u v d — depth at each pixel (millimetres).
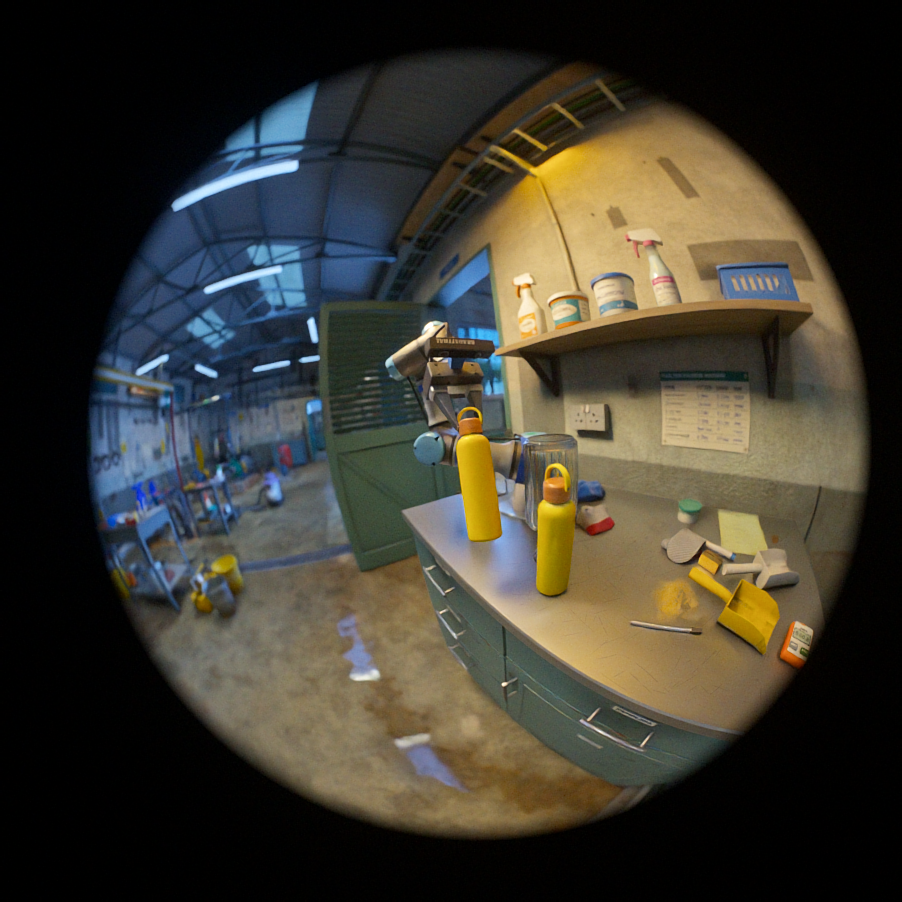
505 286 980
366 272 2841
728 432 360
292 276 2429
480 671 523
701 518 384
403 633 975
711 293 299
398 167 964
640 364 574
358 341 1439
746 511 304
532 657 268
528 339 671
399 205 1540
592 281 444
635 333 489
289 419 6146
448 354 384
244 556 1337
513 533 542
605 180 362
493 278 1025
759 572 119
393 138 561
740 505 325
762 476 261
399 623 1052
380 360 1557
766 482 247
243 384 4898
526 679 291
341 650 755
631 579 301
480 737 351
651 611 216
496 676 419
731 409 343
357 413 1498
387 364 499
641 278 474
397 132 497
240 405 4868
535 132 300
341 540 2005
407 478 1755
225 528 1591
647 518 477
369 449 1567
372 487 1593
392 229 1950
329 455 1379
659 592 245
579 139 277
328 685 490
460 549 495
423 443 510
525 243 800
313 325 3393
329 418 1362
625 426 662
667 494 552
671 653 128
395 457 1689
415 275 1758
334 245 2017
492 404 2674
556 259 708
